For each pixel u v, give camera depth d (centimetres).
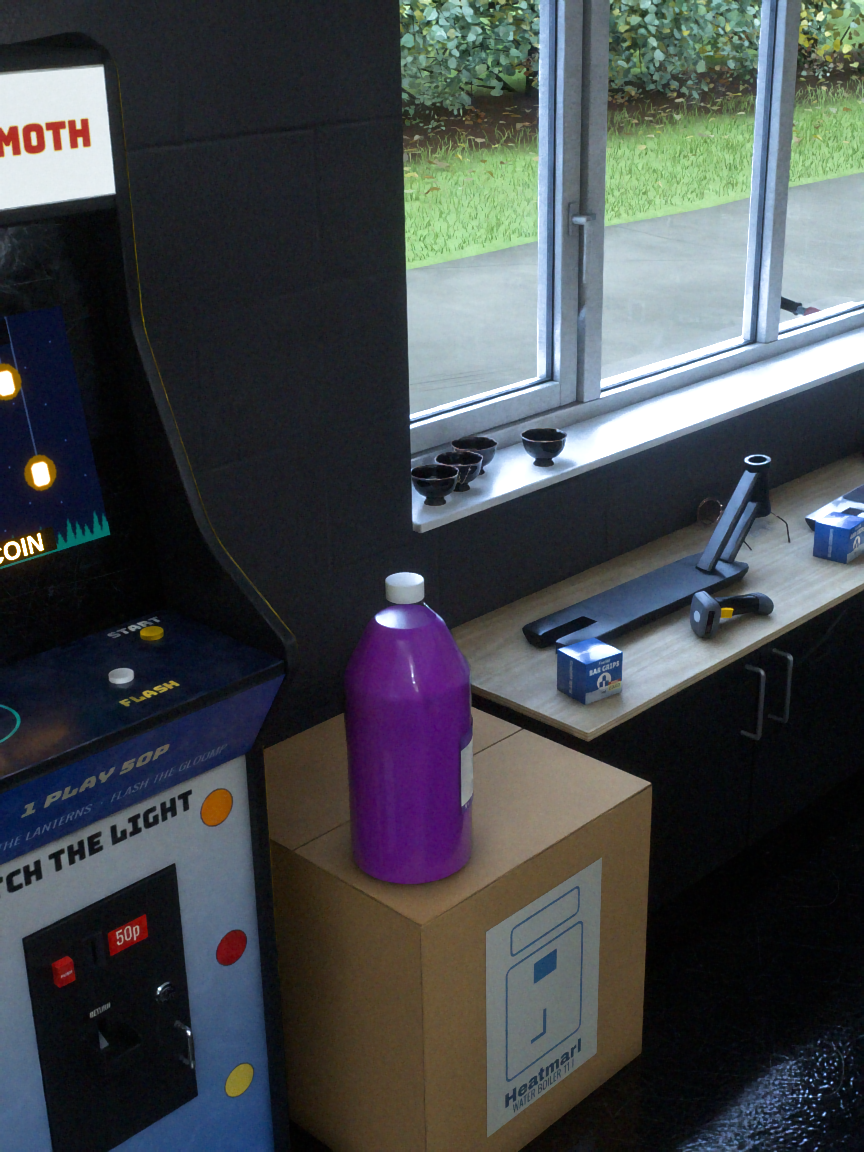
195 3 197.4
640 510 297.2
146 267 202.5
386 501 246.3
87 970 164.7
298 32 210.2
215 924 177.6
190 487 167.8
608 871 216.8
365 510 243.4
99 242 165.6
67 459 166.5
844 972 255.1
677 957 259.7
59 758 145.2
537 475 272.4
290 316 222.2
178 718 154.4
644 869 223.9
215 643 167.3
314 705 246.6
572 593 278.5
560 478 273.9
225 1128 188.0
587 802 214.7
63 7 184.6
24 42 165.1
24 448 162.9
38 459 164.1
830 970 255.6
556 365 297.0
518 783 219.9
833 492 326.1
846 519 291.0
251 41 205.1
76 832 159.5
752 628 262.8
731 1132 221.5
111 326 168.6
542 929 208.3
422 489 256.2
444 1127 203.6
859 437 351.6
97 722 150.7
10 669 162.3
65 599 167.6
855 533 288.6
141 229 200.4
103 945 165.4
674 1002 248.8
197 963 177.1
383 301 234.5
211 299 211.4
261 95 208.5
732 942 263.3
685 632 261.8
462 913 194.2
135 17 191.8
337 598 244.0
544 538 278.0
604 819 212.6
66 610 167.7
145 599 174.6
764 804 279.7
